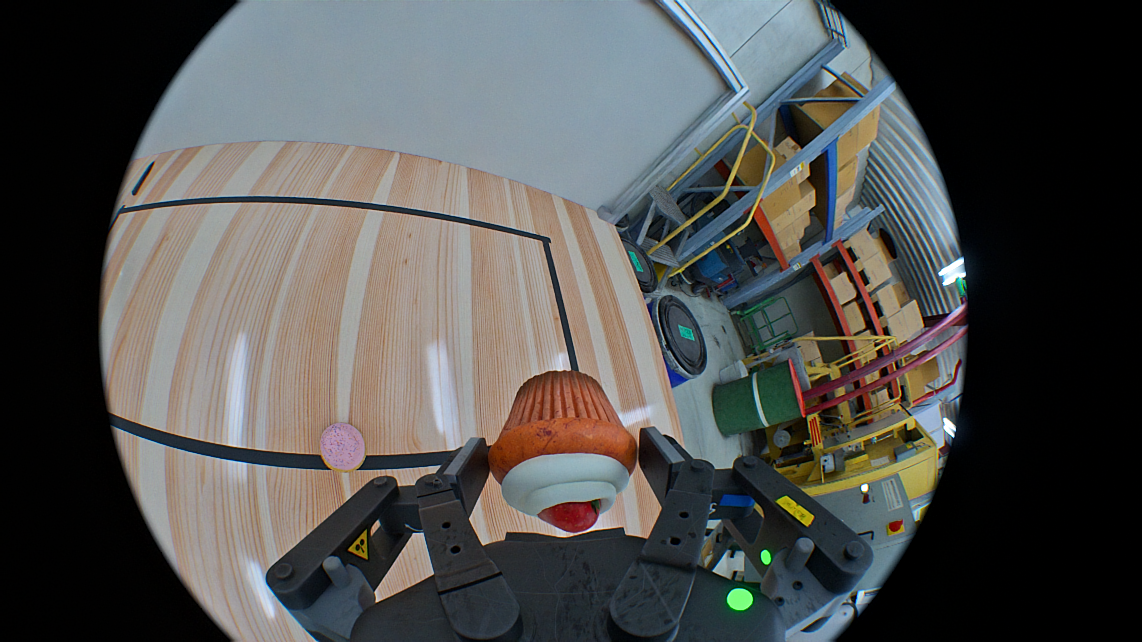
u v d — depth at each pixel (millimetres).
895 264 1481
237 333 218
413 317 381
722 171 1696
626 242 1226
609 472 89
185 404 132
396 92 374
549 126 531
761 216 1482
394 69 324
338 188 394
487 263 499
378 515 57
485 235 529
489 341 430
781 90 848
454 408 355
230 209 247
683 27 261
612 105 481
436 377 361
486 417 372
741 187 1392
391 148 498
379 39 252
